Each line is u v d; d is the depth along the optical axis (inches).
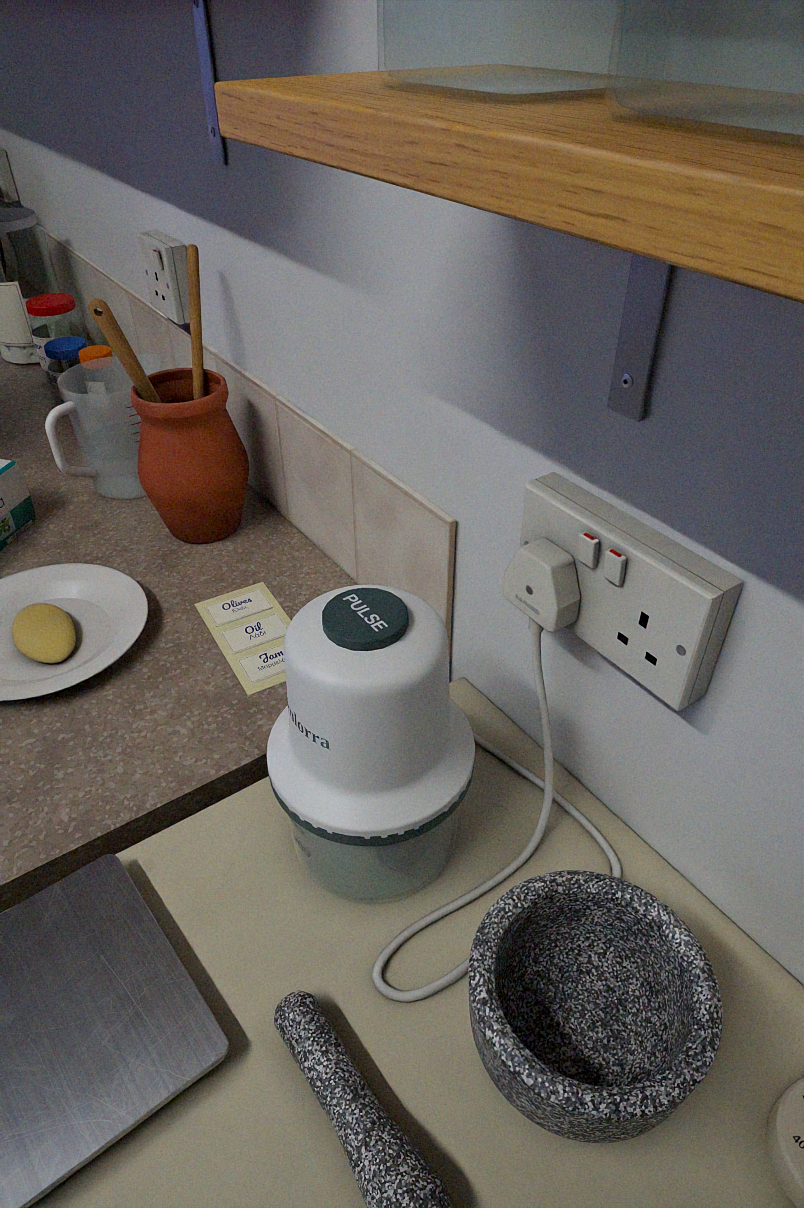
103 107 36.85
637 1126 14.28
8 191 57.51
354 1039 18.22
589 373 17.79
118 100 34.98
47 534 35.05
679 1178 16.01
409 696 16.84
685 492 16.78
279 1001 18.92
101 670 26.99
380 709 16.74
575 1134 14.74
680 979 16.24
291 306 28.55
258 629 29.69
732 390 14.92
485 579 24.58
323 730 17.40
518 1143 16.54
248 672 27.84
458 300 20.64
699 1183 15.94
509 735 25.60
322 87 12.50
